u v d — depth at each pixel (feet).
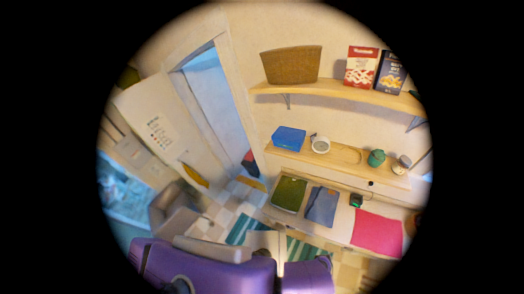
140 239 1.010
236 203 6.362
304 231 2.581
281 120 2.322
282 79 1.156
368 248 1.714
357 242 1.888
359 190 2.525
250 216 5.715
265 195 6.381
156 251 0.824
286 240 4.593
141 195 8.266
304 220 2.588
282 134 2.069
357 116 1.455
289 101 1.892
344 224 2.261
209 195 6.332
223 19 1.063
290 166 3.410
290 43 1.153
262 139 3.067
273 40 1.200
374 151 1.412
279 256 3.690
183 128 4.101
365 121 1.429
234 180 7.494
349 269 3.100
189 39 1.491
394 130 1.211
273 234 4.147
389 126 1.229
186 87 3.320
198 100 3.827
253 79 1.862
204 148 5.334
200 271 0.703
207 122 4.685
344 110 1.514
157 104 2.911
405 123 1.037
